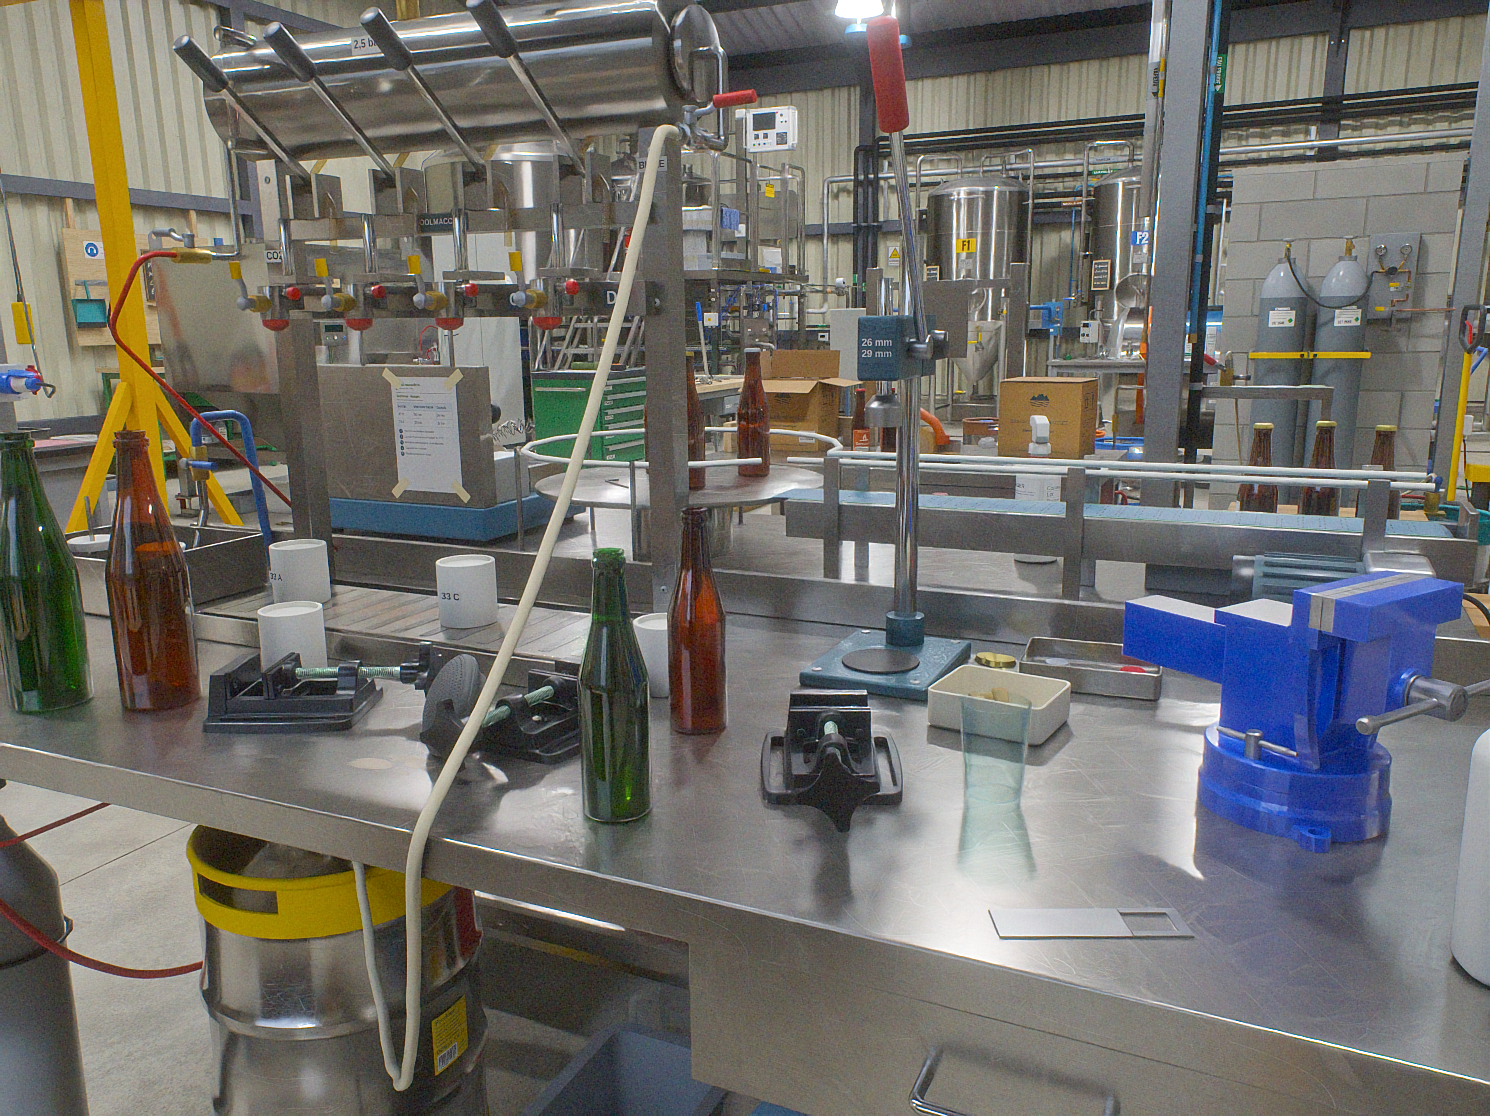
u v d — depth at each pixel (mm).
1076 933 776
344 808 994
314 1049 1481
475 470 2073
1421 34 10958
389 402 2128
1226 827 936
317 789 1035
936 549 2034
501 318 10410
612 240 12664
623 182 12508
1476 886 716
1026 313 3990
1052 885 844
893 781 1033
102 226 3816
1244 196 6290
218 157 10211
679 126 1200
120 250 3818
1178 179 3578
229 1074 1531
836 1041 824
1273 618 949
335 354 7197
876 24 1049
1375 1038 669
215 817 1047
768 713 1212
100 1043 2074
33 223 8779
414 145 1451
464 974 1597
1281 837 918
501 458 2125
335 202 1531
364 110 1418
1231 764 943
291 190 1520
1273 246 6276
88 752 1135
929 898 827
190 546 1890
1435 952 756
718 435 10542
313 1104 1497
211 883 1553
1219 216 11960
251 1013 1481
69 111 8962
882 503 1742
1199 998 707
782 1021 841
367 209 11855
